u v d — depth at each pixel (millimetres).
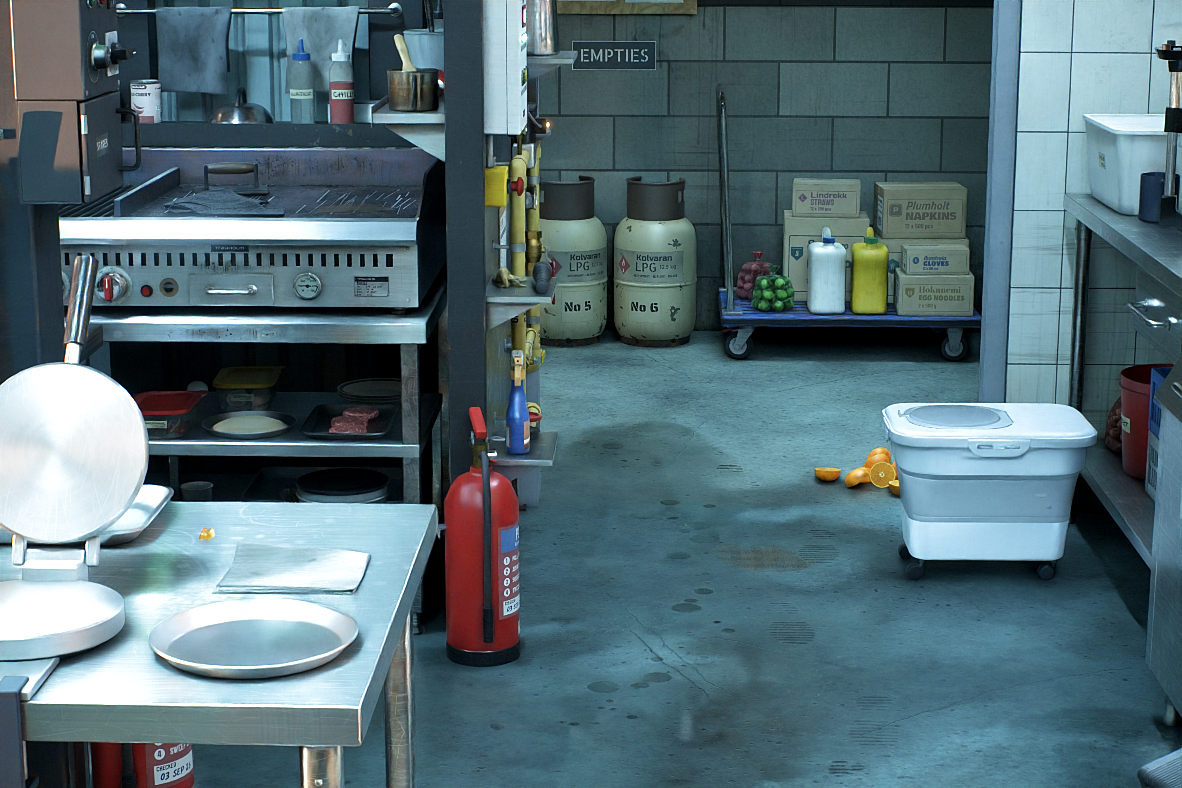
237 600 2195
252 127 5314
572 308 7731
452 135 4492
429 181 4768
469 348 4591
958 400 6948
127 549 2433
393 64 5458
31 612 2108
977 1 7777
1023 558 5074
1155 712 4262
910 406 5215
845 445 6371
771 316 7471
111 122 3131
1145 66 5399
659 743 4110
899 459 5049
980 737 4137
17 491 2224
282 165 5202
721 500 5784
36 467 2227
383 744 4103
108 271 4584
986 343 5583
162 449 4642
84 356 4386
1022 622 4800
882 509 5698
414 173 5196
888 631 4743
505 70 4513
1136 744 4099
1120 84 5411
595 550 5337
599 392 7059
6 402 2239
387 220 4536
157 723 1967
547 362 7518
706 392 7060
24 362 3134
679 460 6199
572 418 6703
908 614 4856
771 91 7873
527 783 3922
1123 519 4822
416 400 4601
